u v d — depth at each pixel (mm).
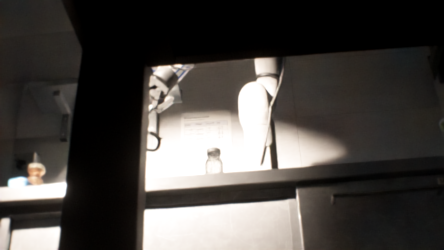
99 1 793
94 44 755
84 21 718
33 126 2517
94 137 702
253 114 1697
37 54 2745
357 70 2540
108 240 627
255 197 1498
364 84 2497
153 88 1793
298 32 787
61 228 639
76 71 2666
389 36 771
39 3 2941
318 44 773
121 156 684
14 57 2748
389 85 2484
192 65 1865
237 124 2438
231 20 809
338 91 2488
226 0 822
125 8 816
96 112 722
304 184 1499
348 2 810
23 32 2839
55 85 2382
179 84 2576
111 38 787
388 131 2361
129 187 661
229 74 2584
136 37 784
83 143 698
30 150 2451
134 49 773
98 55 772
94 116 718
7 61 2738
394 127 2369
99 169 677
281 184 1494
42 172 1958
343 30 783
